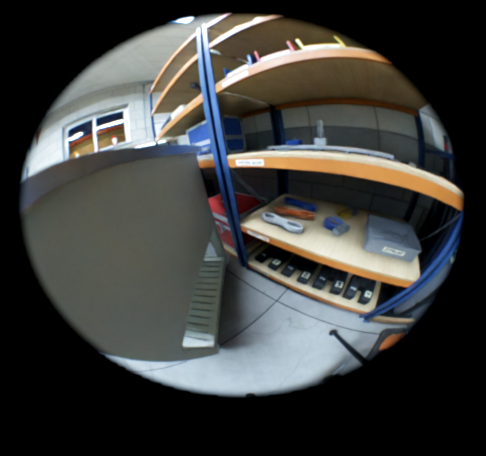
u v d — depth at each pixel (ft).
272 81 1.036
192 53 1.117
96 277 0.263
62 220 0.176
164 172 0.992
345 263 1.069
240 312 1.812
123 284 0.397
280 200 2.788
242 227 2.130
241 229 2.181
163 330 0.438
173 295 0.758
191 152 1.538
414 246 0.627
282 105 2.001
